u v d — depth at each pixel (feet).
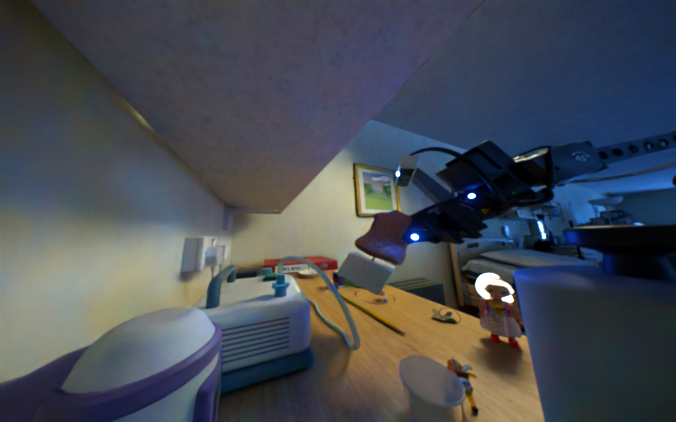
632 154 0.767
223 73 0.400
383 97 0.477
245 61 0.374
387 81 0.427
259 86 0.436
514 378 0.559
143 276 0.655
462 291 4.242
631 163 7.750
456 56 2.969
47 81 0.339
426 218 0.693
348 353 0.689
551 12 2.394
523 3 2.296
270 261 2.539
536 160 0.643
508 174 0.685
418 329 0.856
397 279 3.971
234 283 0.906
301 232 3.254
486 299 0.796
